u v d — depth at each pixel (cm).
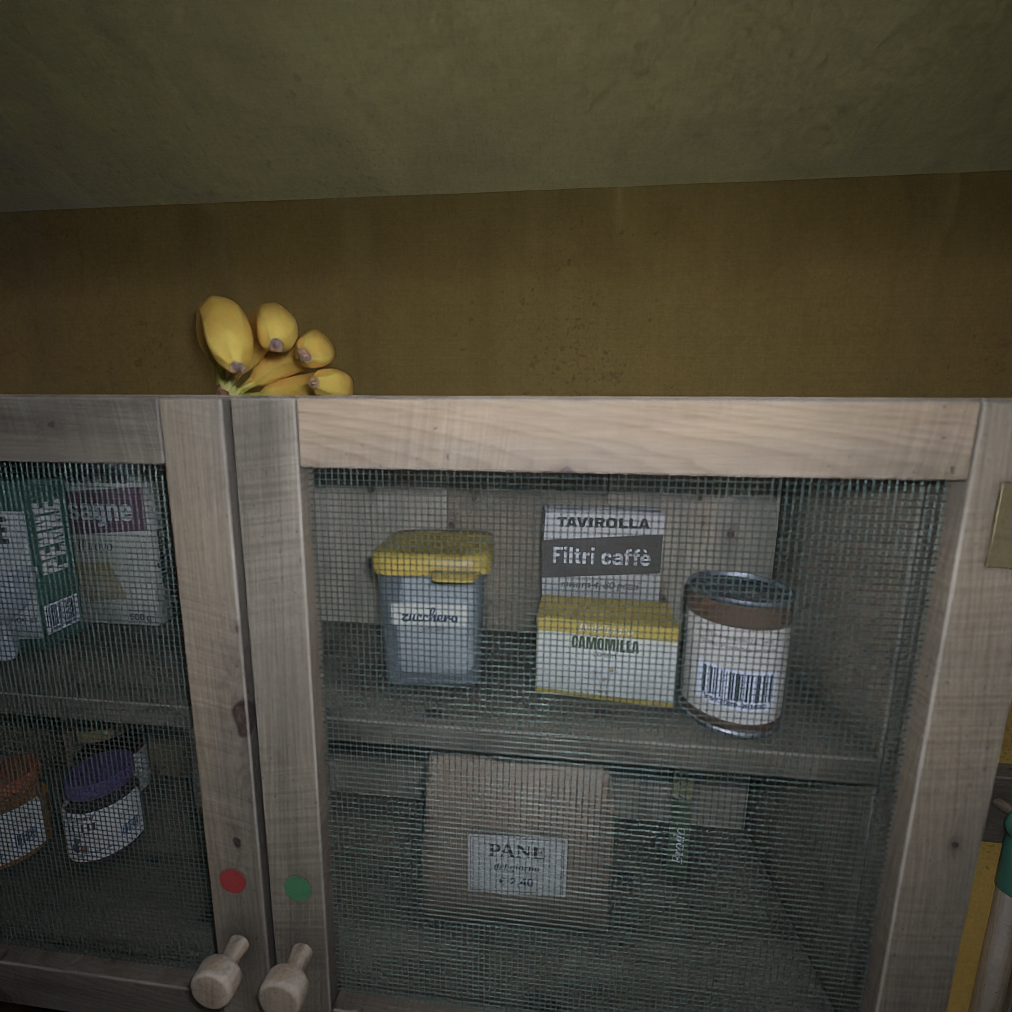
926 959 31.8
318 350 40.7
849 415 26.8
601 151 50.1
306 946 37.1
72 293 62.7
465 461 29.6
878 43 39.6
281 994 33.9
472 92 45.1
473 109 46.6
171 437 31.4
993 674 28.3
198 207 59.5
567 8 38.4
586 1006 40.0
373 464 30.3
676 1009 39.8
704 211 53.4
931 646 29.1
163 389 63.8
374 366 60.5
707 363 56.0
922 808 30.1
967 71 41.3
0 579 42.8
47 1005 41.5
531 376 58.6
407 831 57.0
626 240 55.0
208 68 44.4
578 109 46.0
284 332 36.5
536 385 58.8
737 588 39.7
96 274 62.0
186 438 31.3
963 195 50.7
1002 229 50.7
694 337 55.6
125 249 61.3
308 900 36.5
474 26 40.0
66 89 46.9
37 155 54.0
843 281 53.1
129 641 52.9
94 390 64.7
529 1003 40.1
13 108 49.0
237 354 34.6
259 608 32.8
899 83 42.4
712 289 54.7
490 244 56.7
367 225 57.8
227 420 31.3
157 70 44.8
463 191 55.8
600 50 41.1
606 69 42.5
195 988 34.6
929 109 44.5
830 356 54.5
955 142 47.4
